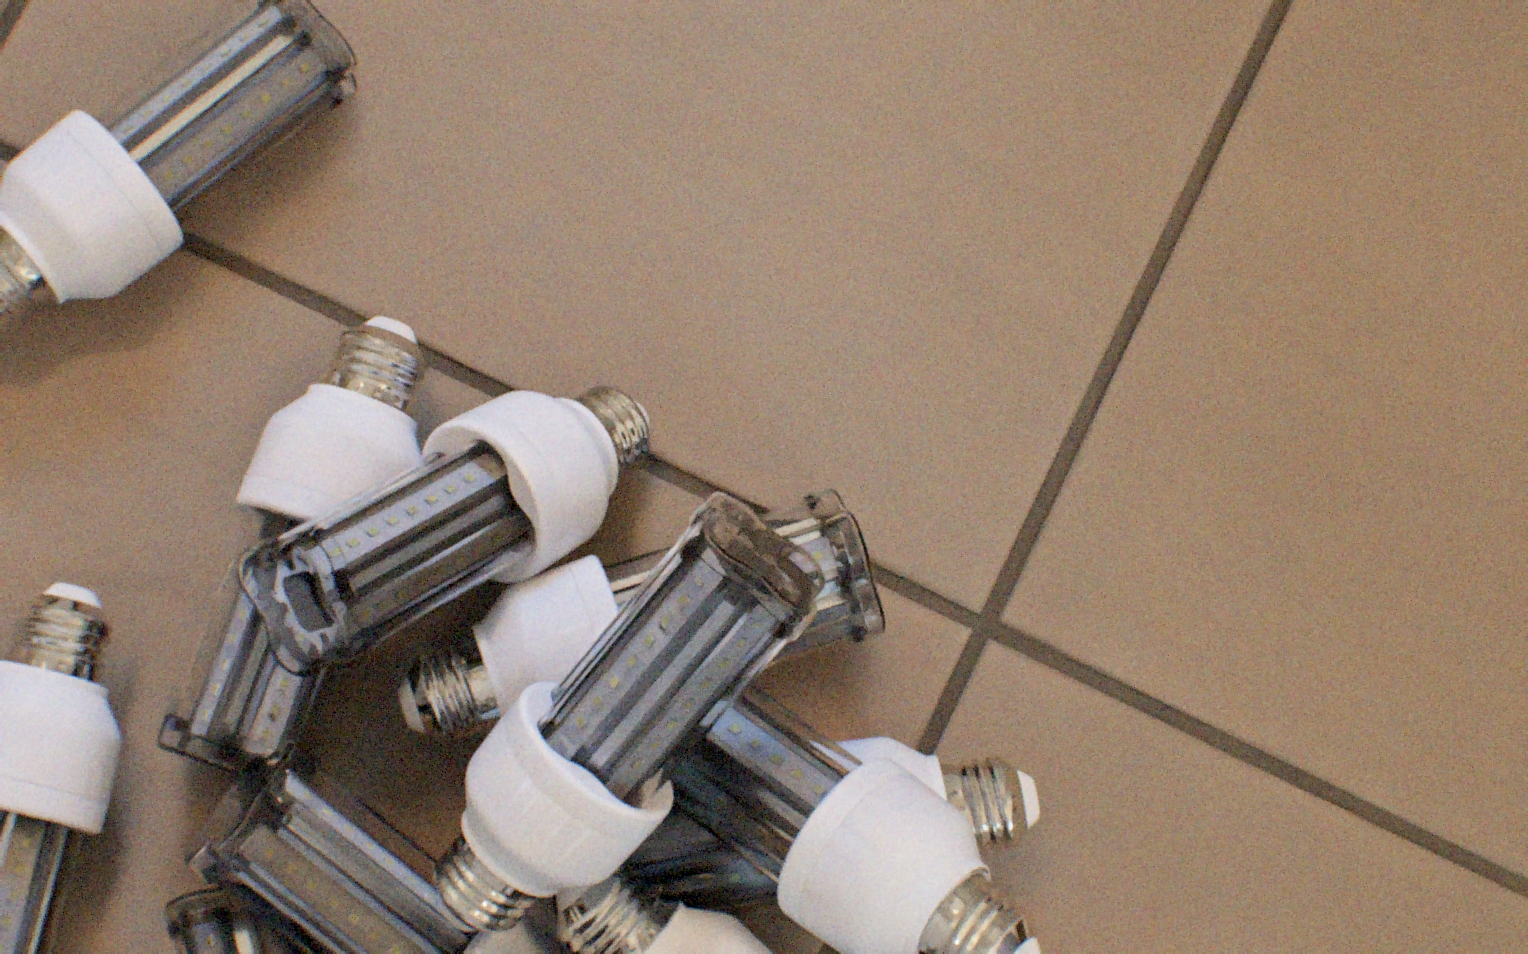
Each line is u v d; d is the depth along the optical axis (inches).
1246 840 35.27
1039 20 37.57
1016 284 36.77
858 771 31.84
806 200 36.95
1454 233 37.05
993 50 37.46
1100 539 36.06
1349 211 37.08
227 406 36.17
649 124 37.12
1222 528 36.13
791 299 36.65
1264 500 36.22
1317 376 36.59
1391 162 37.24
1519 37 37.66
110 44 37.19
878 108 37.25
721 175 36.99
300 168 36.88
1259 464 36.32
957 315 36.66
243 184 36.81
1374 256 36.95
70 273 35.05
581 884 31.77
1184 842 35.25
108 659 35.43
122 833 34.97
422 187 36.86
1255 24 37.63
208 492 35.92
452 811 35.13
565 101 37.16
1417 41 37.61
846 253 36.80
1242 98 37.47
